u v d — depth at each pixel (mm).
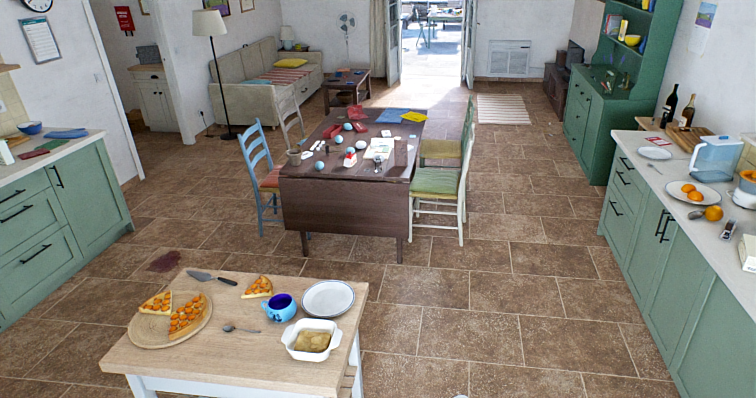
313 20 7832
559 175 4574
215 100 5684
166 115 5605
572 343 2615
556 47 7508
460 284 3092
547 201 4100
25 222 2792
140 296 3011
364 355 2554
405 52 10198
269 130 5811
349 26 7510
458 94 7175
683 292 2222
